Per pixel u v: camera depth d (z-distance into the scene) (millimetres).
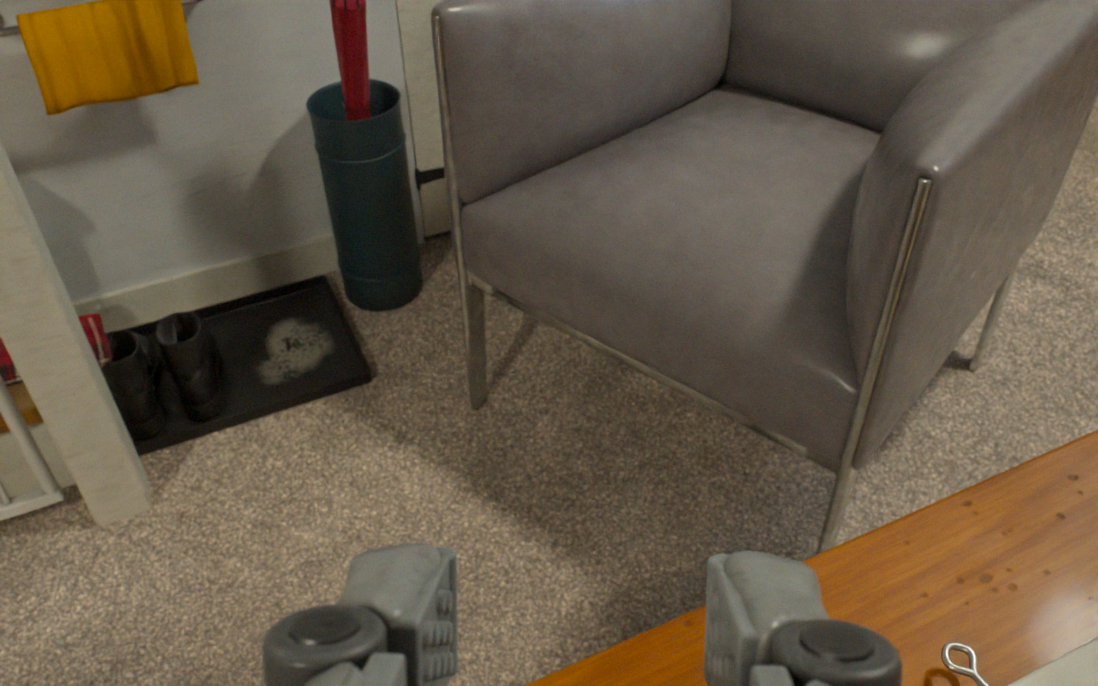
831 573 394
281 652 96
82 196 1695
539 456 1599
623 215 1299
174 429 1660
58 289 1262
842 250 1231
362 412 1686
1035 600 382
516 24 1273
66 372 1313
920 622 376
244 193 1827
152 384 1630
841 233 1252
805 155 1359
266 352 1811
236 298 1897
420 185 1981
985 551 401
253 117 1746
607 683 358
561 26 1313
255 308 1913
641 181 1333
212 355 1754
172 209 1783
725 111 1476
